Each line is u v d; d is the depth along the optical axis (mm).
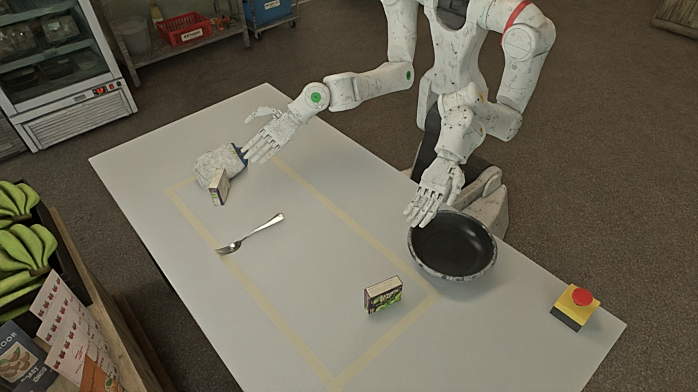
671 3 3712
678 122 2801
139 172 1329
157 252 1097
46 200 2404
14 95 2515
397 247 1091
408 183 1263
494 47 3646
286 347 903
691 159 2528
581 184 2394
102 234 2208
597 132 2741
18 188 1228
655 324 1771
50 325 906
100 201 2387
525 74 1101
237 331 932
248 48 3723
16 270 1094
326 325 938
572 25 3938
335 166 1327
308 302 981
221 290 1010
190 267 1060
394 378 851
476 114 993
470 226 1081
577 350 882
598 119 2845
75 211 2335
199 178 1259
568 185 2391
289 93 3177
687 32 3712
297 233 1133
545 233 2143
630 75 3256
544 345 892
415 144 2694
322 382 848
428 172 976
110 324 1151
